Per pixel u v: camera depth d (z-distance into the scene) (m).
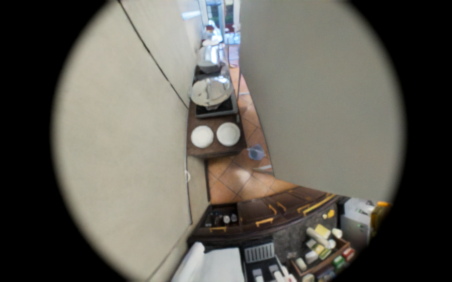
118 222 0.133
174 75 0.714
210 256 0.324
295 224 0.465
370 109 0.083
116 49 0.168
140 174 0.308
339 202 0.450
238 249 0.384
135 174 0.281
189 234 0.518
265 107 0.687
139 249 0.140
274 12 0.245
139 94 0.345
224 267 0.238
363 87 0.088
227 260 0.286
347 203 0.386
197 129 0.884
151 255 0.164
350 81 0.115
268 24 0.329
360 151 0.114
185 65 0.973
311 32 0.157
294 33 0.220
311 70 0.226
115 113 0.221
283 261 0.327
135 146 0.312
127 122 0.279
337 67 0.136
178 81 0.799
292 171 0.432
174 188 0.541
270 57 0.443
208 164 1.575
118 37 0.154
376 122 0.073
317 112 0.250
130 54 0.244
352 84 0.112
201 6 2.161
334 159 0.194
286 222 0.539
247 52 0.768
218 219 0.832
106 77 0.163
